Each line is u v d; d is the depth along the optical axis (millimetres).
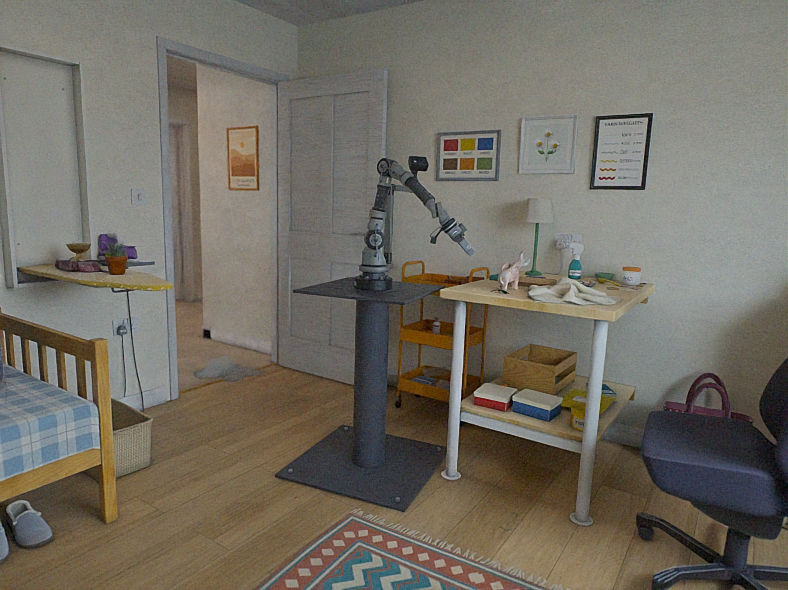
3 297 2446
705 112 2462
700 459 1597
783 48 2279
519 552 1911
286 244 3775
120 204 2843
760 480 1518
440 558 1851
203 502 2158
